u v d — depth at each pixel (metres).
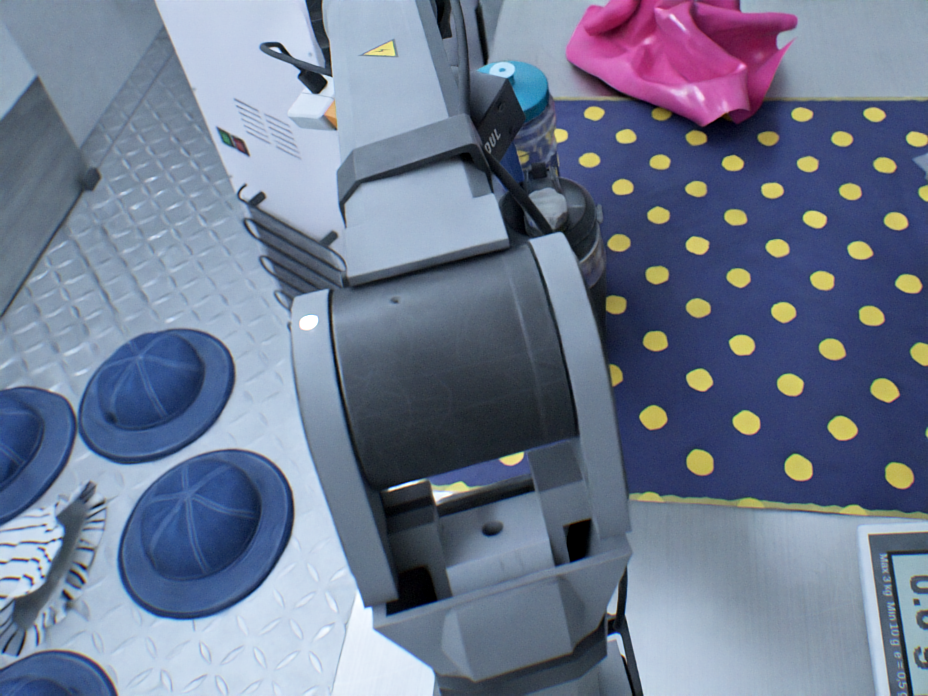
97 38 2.478
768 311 0.795
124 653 1.493
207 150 2.366
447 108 0.358
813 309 0.793
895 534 0.623
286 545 1.601
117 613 1.539
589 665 0.300
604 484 0.280
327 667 1.454
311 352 0.261
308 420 0.254
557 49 1.086
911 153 0.918
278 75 1.187
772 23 0.988
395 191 0.315
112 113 2.506
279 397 1.818
